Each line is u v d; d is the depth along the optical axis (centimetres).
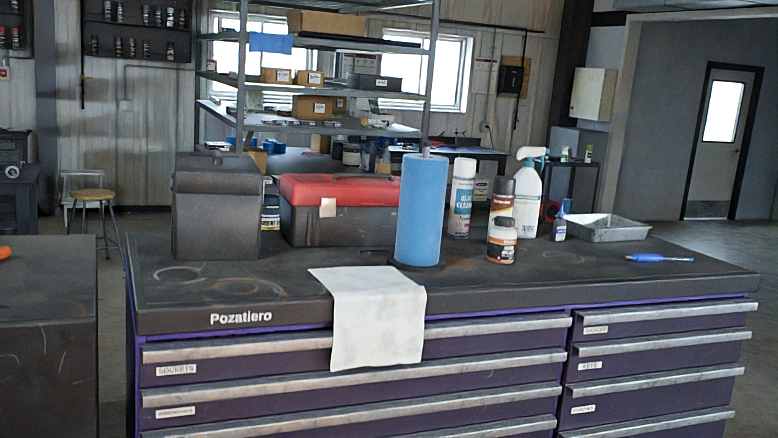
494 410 169.2
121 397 348.5
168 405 136.6
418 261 167.0
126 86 708.8
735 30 905.1
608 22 826.8
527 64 880.7
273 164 626.3
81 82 686.7
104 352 397.5
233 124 508.2
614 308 177.2
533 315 167.1
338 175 186.5
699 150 938.0
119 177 726.9
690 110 907.7
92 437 129.6
